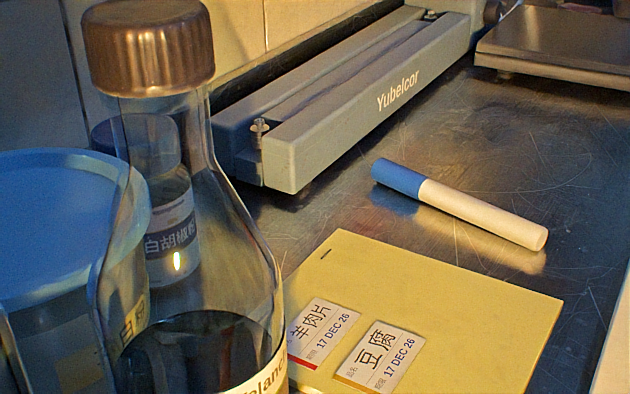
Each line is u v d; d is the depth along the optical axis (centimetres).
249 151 50.5
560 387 34.4
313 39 63.2
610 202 49.3
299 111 52.2
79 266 26.0
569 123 60.6
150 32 15.5
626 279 38.9
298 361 35.2
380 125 60.6
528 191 50.7
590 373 35.2
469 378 34.2
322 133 49.9
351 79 56.5
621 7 79.9
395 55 61.3
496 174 52.9
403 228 46.7
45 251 28.2
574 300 40.1
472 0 71.2
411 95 63.0
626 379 32.5
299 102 53.6
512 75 70.4
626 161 54.5
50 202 31.4
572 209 48.6
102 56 15.9
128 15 16.2
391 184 50.1
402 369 34.7
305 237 45.9
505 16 76.5
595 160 54.7
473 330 37.2
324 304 39.0
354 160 55.1
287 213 48.4
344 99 53.0
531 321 37.7
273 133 48.1
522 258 43.7
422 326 37.5
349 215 48.2
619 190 50.7
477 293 39.8
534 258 43.7
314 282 40.8
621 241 45.2
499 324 37.6
